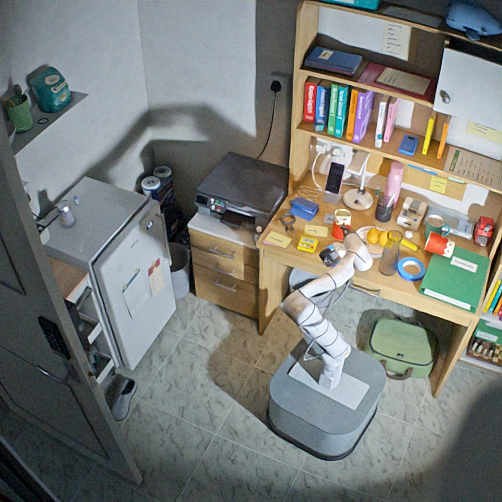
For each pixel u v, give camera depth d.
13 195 1.168
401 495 2.409
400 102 2.375
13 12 1.868
